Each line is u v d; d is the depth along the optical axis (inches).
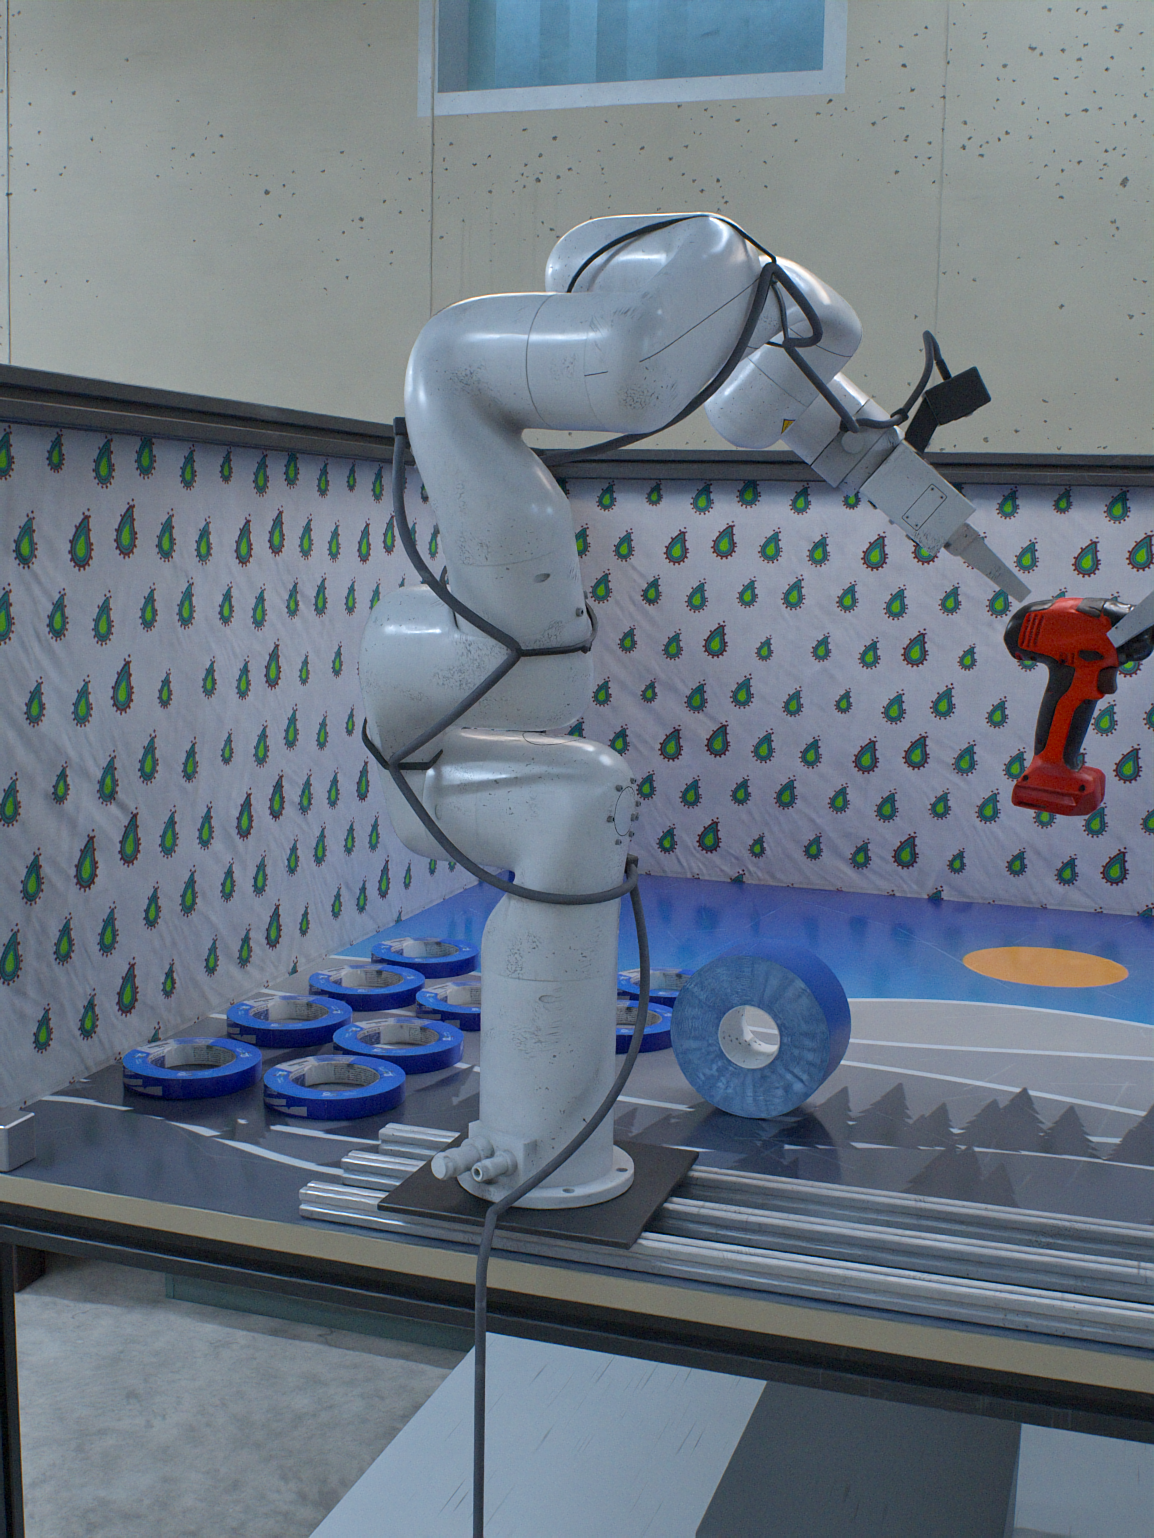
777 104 116.41
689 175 118.87
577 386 40.11
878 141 114.67
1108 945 81.10
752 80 116.72
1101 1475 82.76
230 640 65.94
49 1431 101.87
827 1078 60.16
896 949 79.52
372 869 79.65
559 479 94.86
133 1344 113.37
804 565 91.12
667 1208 46.18
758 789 93.42
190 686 63.38
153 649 60.83
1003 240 113.00
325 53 125.98
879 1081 59.93
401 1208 45.21
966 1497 71.12
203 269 131.19
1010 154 112.17
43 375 51.21
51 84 133.31
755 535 91.76
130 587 59.19
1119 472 84.32
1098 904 88.38
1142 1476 82.68
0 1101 53.97
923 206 114.31
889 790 91.14
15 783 53.75
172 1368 110.25
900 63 113.58
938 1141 53.97
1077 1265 42.83
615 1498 80.23
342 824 76.33
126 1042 60.73
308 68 126.54
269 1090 55.68
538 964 44.91
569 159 121.34
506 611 41.91
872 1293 42.08
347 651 75.70
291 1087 55.68
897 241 115.12
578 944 44.99
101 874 58.62
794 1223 45.21
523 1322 45.01
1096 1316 40.23
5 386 50.08
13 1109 54.64
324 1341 114.66
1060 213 111.68
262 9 127.09
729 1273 43.13
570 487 94.72
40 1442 100.58
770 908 87.85
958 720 89.53
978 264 113.69
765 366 52.56
